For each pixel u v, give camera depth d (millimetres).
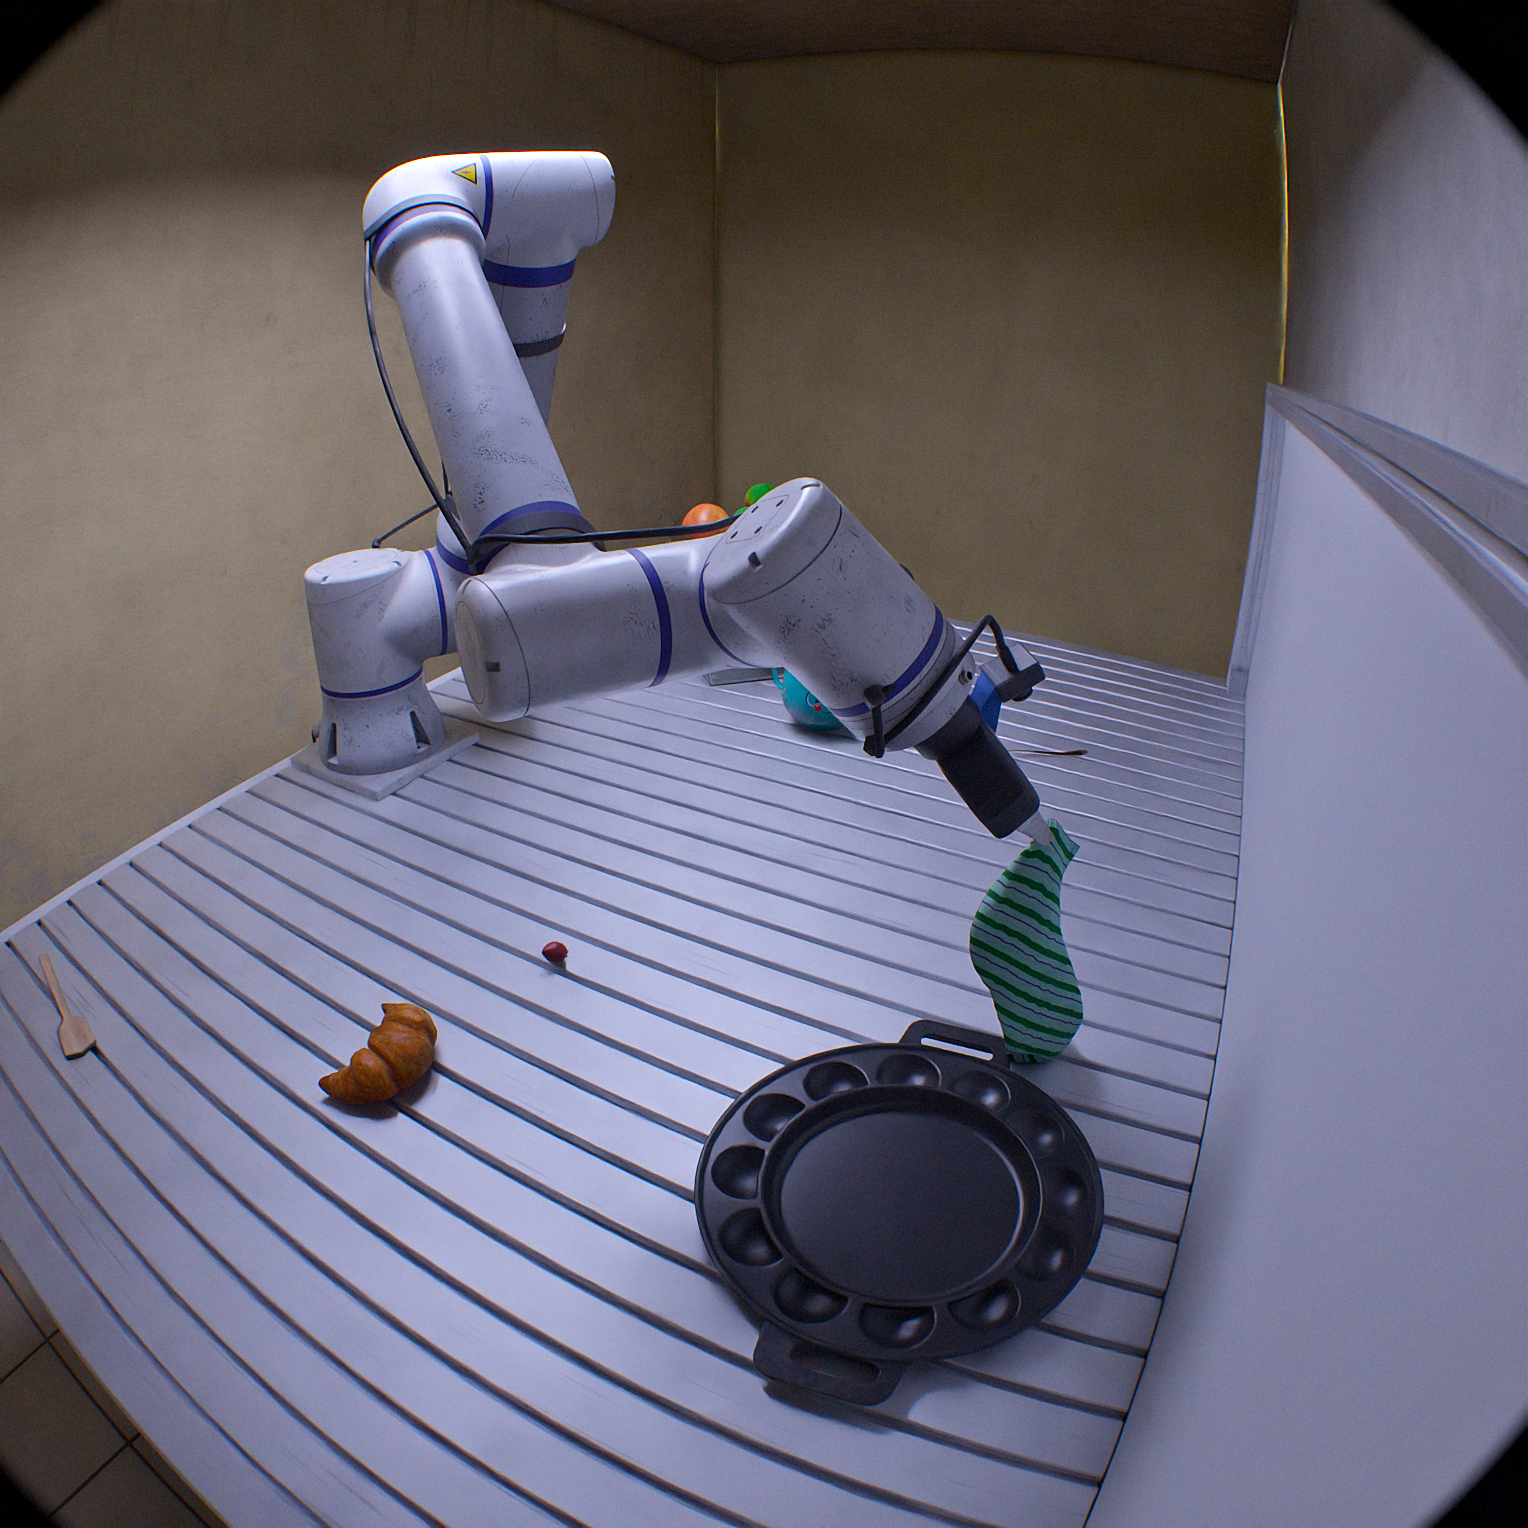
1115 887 1045
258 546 1839
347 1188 658
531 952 945
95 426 1357
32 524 1292
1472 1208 167
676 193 2828
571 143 2287
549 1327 564
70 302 1190
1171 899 1019
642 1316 589
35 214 1021
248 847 1105
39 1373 966
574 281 2531
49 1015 784
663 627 616
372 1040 751
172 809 1778
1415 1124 237
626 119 2455
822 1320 558
